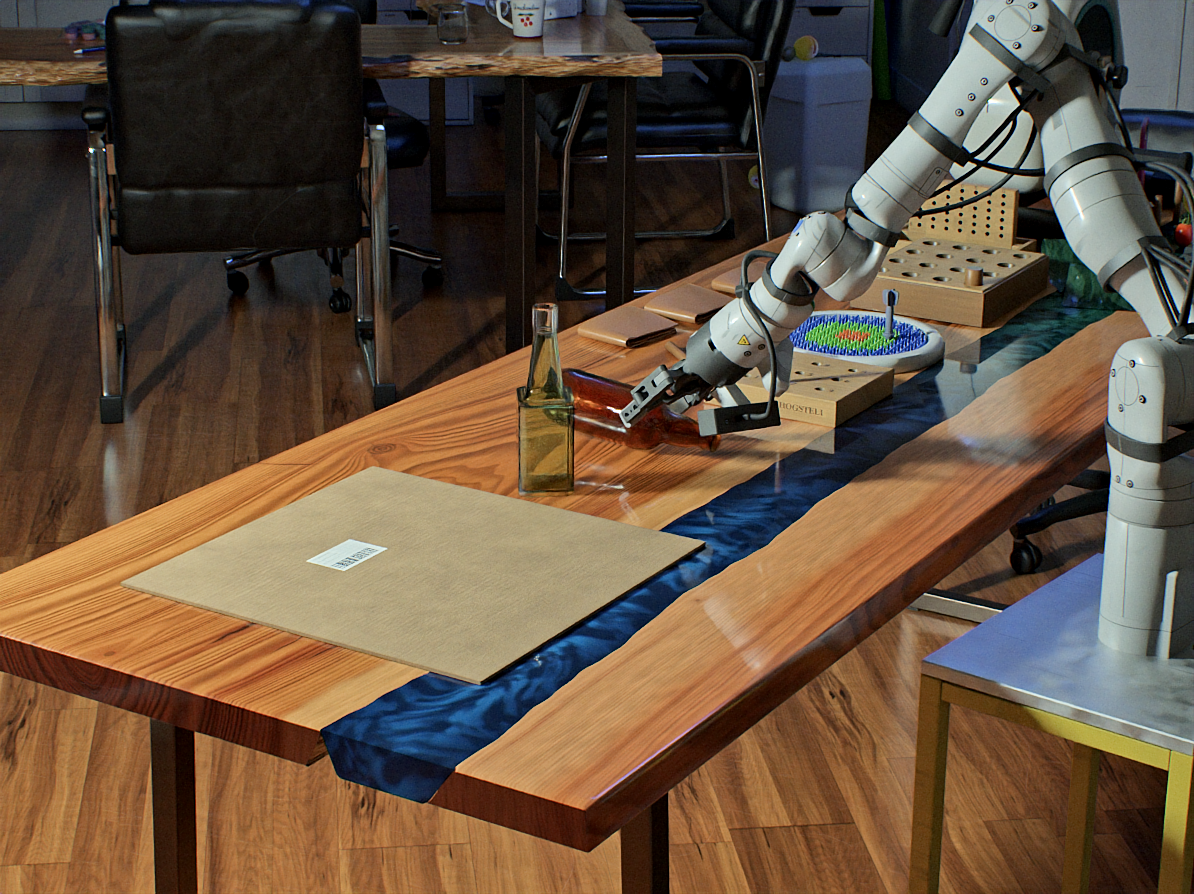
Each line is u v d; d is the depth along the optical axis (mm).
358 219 5315
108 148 5169
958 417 2985
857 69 7135
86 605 2390
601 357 3214
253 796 3640
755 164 7936
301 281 6477
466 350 5879
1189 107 7347
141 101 5064
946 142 2579
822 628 2353
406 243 6401
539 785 2030
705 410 2708
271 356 5815
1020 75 2547
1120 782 3712
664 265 6675
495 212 7255
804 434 2916
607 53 5456
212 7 4997
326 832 3534
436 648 2288
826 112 7119
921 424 2957
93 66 5274
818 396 2949
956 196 3699
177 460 5090
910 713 3940
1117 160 2493
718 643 2316
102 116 5196
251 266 6622
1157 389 2380
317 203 5257
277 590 2421
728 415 2719
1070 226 2494
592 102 6264
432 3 6327
